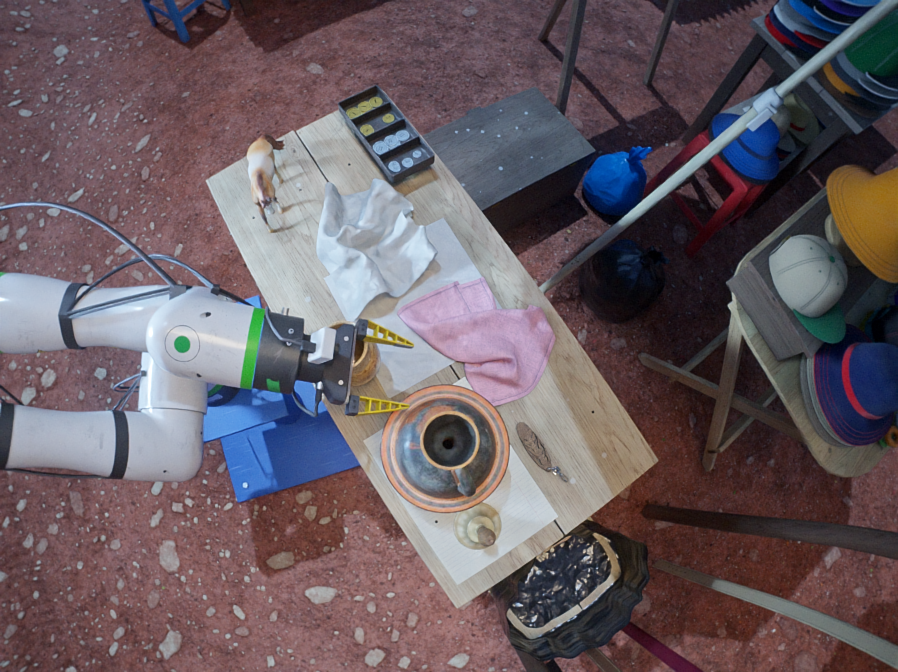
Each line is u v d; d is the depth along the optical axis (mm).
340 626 1420
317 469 1542
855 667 1416
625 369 1695
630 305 1575
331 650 1394
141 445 689
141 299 567
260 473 1526
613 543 1060
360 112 946
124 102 1943
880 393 782
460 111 1958
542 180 1559
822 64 625
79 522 1437
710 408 1672
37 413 574
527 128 1596
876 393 789
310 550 1483
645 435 1636
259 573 1450
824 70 1195
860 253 791
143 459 690
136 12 2132
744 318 993
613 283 1541
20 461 542
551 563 1044
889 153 2127
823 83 1208
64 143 1872
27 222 1746
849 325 936
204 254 1738
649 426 1645
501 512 789
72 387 1568
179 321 498
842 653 1427
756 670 1402
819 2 1109
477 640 1427
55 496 1450
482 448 606
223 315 527
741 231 1887
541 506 794
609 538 1063
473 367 845
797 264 808
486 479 642
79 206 1780
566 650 884
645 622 1455
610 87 2059
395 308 873
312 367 579
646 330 1738
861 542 624
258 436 1558
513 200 1572
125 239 551
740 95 2139
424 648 1414
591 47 2135
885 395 777
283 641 1390
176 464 741
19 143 1865
